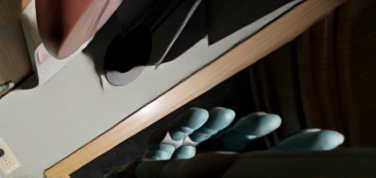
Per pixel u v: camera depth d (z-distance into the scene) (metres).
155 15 0.435
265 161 0.066
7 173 0.540
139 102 0.488
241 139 0.120
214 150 0.127
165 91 0.483
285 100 0.554
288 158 0.064
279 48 0.516
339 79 0.493
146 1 0.333
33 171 0.546
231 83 0.850
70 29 0.140
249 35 0.459
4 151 0.512
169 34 0.446
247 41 0.450
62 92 0.472
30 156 0.529
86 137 0.514
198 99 0.979
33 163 0.537
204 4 0.393
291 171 0.061
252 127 0.116
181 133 0.118
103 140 0.505
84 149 0.512
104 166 2.659
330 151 0.062
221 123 0.118
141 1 0.336
